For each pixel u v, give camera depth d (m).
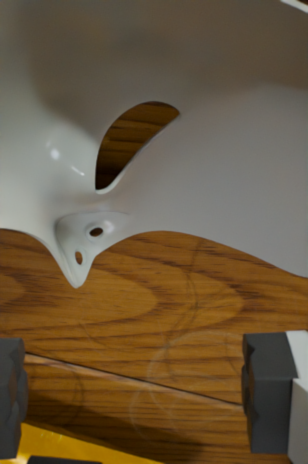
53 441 0.350
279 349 0.149
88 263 0.285
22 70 0.205
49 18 0.190
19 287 0.317
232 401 0.362
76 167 0.231
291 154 0.252
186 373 0.349
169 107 0.260
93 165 0.233
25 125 0.221
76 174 0.232
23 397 0.157
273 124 0.242
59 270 0.310
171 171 0.267
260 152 0.257
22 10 0.182
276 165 0.259
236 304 0.320
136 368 0.348
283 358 0.147
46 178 0.234
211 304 0.320
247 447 0.384
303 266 0.288
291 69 0.198
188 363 0.345
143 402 0.364
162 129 0.242
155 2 0.182
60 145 0.229
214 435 0.379
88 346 0.339
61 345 0.339
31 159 0.229
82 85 0.222
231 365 0.345
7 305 0.324
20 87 0.210
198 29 0.190
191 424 0.374
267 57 0.196
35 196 0.237
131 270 0.309
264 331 0.330
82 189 0.236
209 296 0.317
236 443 0.383
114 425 0.376
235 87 0.222
